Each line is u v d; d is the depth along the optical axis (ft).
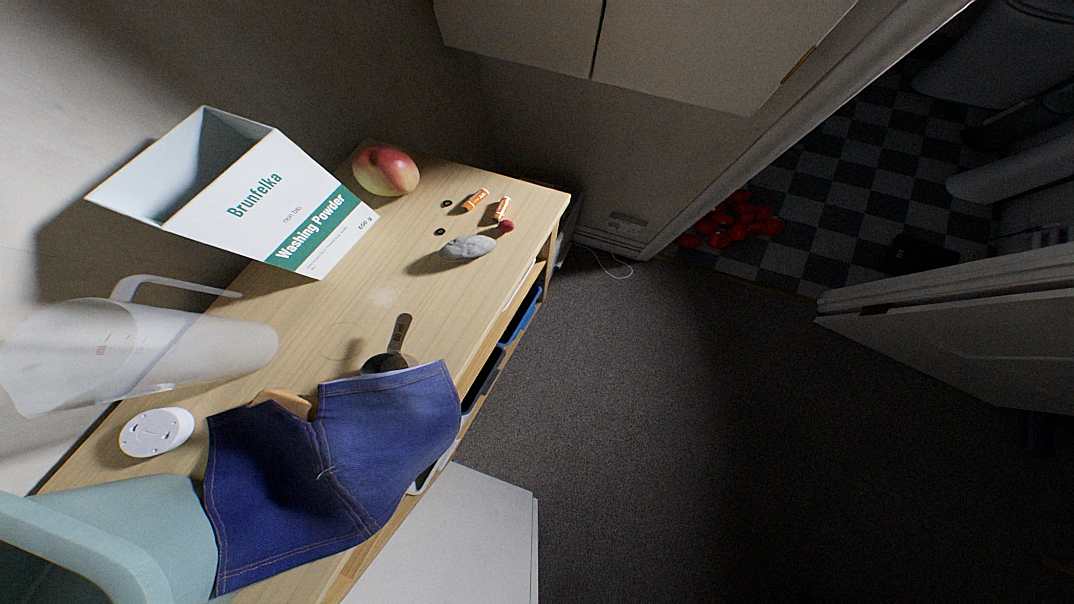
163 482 0.978
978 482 3.580
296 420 0.979
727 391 3.899
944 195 4.790
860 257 4.468
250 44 1.011
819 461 3.651
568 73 1.562
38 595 0.944
